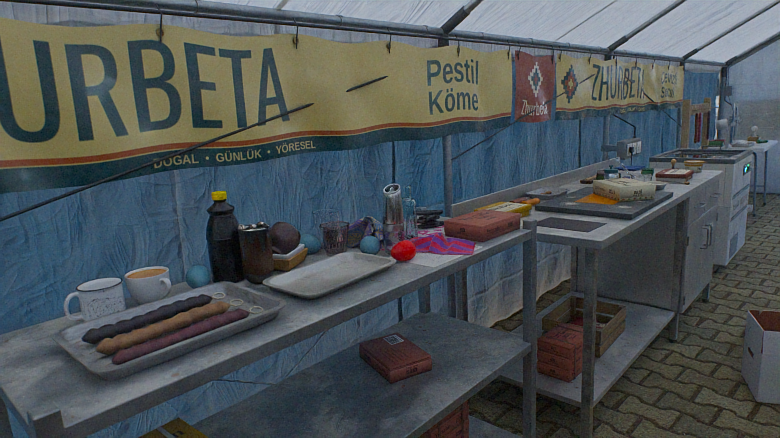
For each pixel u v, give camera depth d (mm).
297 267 1448
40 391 843
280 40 1726
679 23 3922
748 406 2244
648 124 4859
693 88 5937
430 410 1440
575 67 3359
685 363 2635
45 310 1378
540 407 2333
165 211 1596
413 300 2551
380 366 1635
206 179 1692
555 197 2580
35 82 1229
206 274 1287
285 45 1743
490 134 2893
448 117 2412
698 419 2183
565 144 3611
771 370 2225
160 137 1472
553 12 2750
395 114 2172
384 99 2118
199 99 1535
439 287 2703
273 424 1414
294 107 1801
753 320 2343
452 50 2389
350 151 2170
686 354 2726
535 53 3098
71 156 1314
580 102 3479
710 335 2920
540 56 3146
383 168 2279
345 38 2016
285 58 1750
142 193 1550
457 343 1835
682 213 2704
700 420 2174
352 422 1404
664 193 2463
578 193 2583
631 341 2503
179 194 1628
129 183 1512
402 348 1704
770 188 6641
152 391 831
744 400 2295
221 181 1729
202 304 1157
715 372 2540
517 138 3134
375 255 1444
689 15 3835
